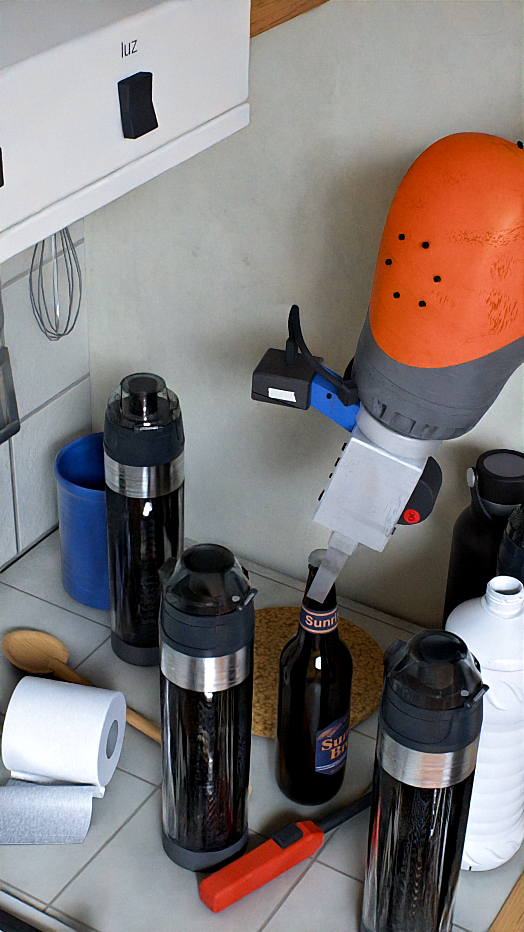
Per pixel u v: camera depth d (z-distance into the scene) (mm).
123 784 1274
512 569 1149
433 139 1226
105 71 615
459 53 1180
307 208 1321
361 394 1030
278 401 1067
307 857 1207
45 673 1376
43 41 586
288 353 1070
